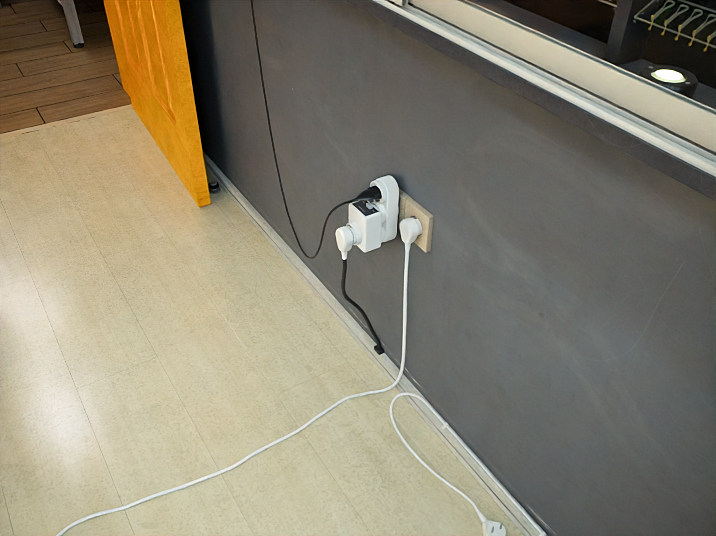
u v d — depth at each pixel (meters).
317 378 1.604
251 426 1.494
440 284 1.294
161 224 2.078
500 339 1.183
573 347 1.024
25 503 1.344
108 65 3.003
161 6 1.776
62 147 2.436
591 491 1.106
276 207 1.923
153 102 2.266
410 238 1.266
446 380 1.402
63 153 2.404
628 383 0.949
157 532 1.299
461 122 1.074
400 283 1.433
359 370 1.625
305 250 1.841
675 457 0.920
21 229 2.050
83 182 2.258
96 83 2.857
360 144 1.379
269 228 2.009
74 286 1.850
